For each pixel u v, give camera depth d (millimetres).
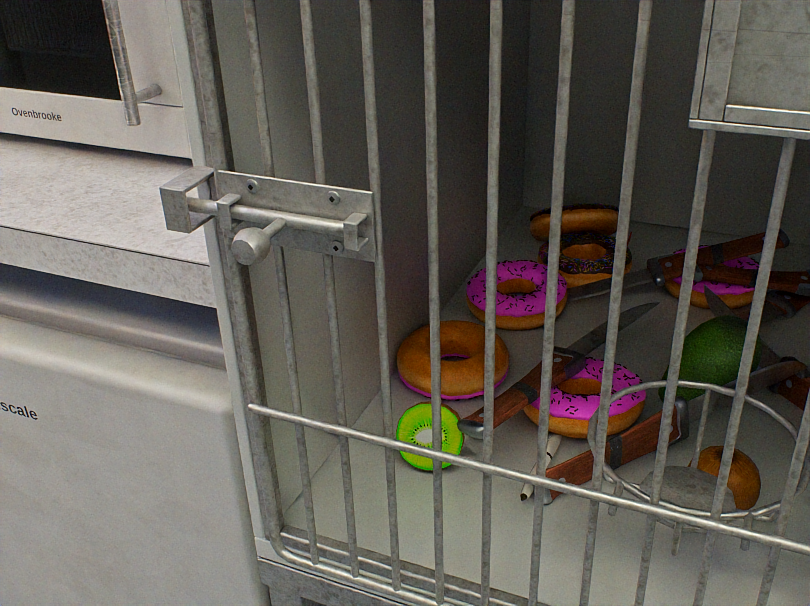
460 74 847
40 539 929
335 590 637
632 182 384
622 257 403
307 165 602
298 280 619
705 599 583
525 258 1022
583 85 1044
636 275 917
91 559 906
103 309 838
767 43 331
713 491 555
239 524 773
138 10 734
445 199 871
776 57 332
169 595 878
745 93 342
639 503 462
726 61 333
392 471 533
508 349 855
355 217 439
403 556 625
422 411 694
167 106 772
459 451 690
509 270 920
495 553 625
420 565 617
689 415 704
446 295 927
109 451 799
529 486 664
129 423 766
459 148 882
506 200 1074
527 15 1017
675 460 706
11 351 792
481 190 974
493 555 623
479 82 903
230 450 730
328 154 627
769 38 329
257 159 543
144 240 676
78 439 810
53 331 813
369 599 626
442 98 814
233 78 504
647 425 684
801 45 326
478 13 863
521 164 1108
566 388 762
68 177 798
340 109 632
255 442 570
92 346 788
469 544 633
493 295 442
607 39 1007
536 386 713
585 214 961
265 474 581
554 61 1044
